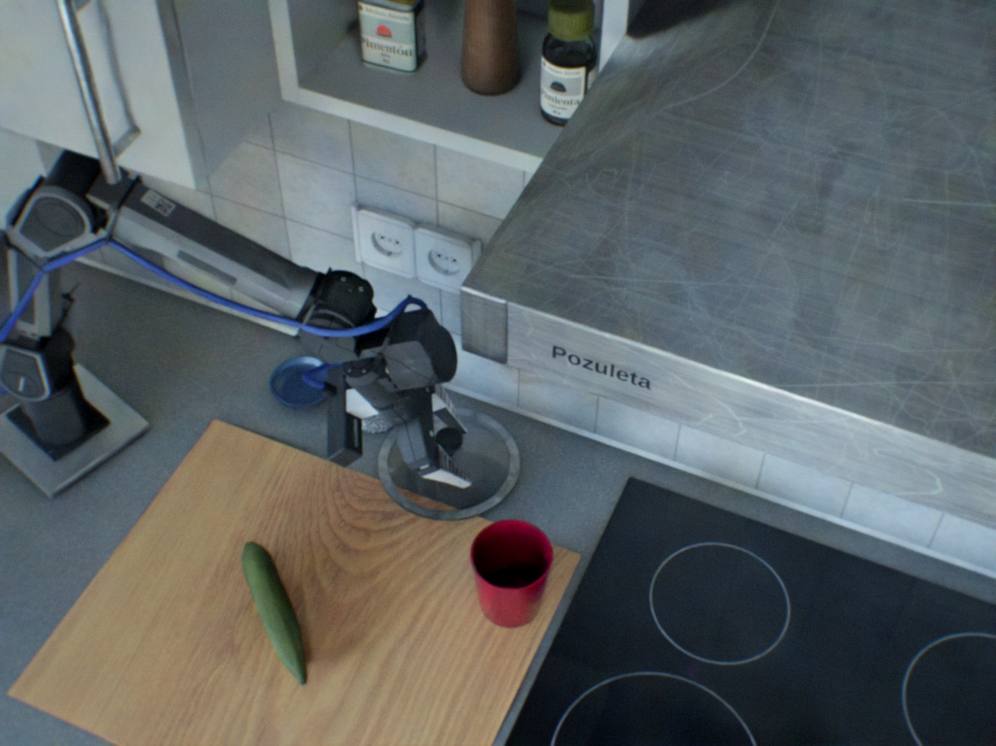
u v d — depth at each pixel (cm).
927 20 73.3
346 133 140.7
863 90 73.4
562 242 75.6
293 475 154.8
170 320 171.2
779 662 138.9
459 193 140.0
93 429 157.1
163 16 93.5
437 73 112.5
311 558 147.2
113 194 125.7
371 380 135.5
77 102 103.2
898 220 71.7
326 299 130.1
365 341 135.0
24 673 137.5
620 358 74.9
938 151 71.9
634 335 73.7
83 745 132.5
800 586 145.1
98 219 127.2
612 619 142.1
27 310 139.3
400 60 111.2
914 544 149.0
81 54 92.7
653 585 145.0
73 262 178.1
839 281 71.8
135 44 95.9
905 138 72.4
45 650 139.2
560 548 148.5
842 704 135.8
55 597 143.7
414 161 139.4
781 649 140.0
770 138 74.0
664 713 134.9
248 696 136.1
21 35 100.4
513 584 144.4
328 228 152.8
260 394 163.1
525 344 77.4
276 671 138.0
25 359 142.6
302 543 148.5
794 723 134.4
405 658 139.2
